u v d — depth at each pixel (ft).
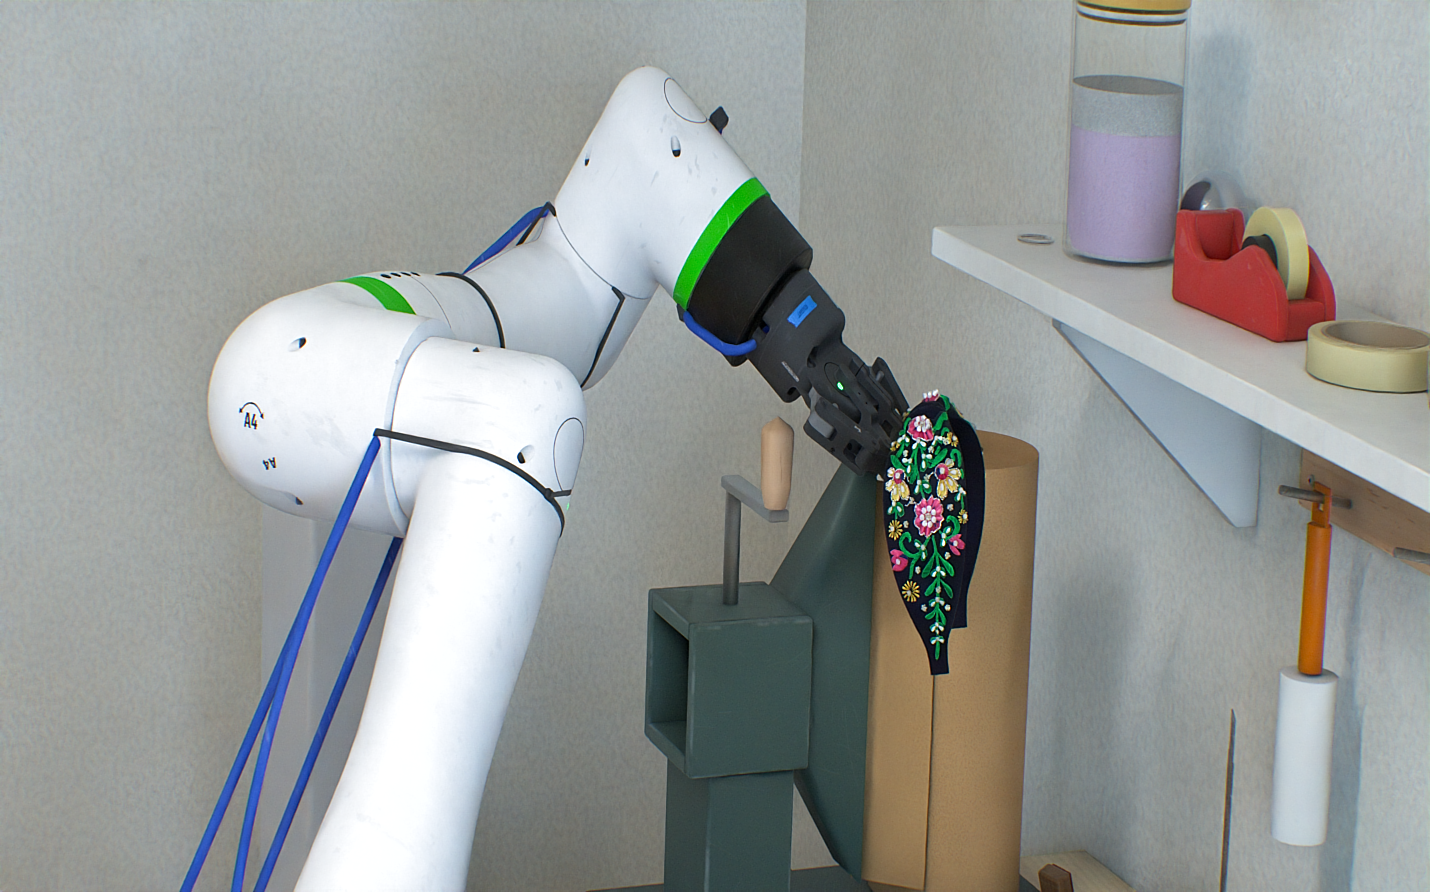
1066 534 10.965
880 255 12.193
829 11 12.535
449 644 8.083
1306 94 9.569
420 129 12.245
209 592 12.214
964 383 11.608
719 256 9.527
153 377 12.020
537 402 8.271
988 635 9.997
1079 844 10.939
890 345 12.138
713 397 12.823
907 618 9.997
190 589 12.186
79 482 11.977
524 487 8.217
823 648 9.887
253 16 11.957
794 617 9.828
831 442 9.441
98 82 11.788
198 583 12.194
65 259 11.839
